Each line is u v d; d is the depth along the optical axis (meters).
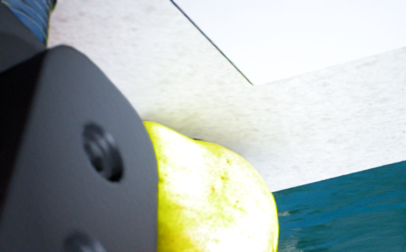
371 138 0.302
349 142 0.304
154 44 0.212
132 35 0.206
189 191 0.250
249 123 0.274
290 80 0.243
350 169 0.338
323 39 0.217
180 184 0.249
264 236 0.266
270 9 0.198
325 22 0.207
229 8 0.196
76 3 0.188
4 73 0.050
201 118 0.266
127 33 0.205
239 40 0.212
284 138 0.292
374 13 0.205
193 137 0.282
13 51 0.058
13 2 0.101
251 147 0.298
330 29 0.211
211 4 0.193
